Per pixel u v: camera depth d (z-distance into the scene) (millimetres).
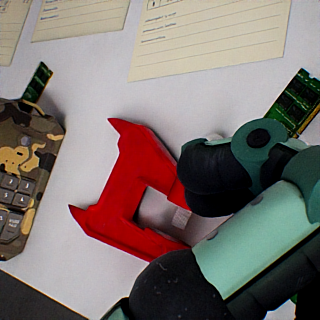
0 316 1158
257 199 92
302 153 97
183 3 461
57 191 510
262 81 385
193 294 86
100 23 534
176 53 451
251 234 88
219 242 90
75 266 465
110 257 440
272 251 87
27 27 630
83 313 444
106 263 441
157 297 87
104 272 440
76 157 504
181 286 87
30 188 511
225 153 126
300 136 353
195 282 87
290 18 383
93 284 445
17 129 495
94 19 543
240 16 414
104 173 472
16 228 510
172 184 395
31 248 513
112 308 93
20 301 1184
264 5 401
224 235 90
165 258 92
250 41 401
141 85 470
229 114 397
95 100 508
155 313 86
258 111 380
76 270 463
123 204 421
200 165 127
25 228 516
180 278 87
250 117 384
